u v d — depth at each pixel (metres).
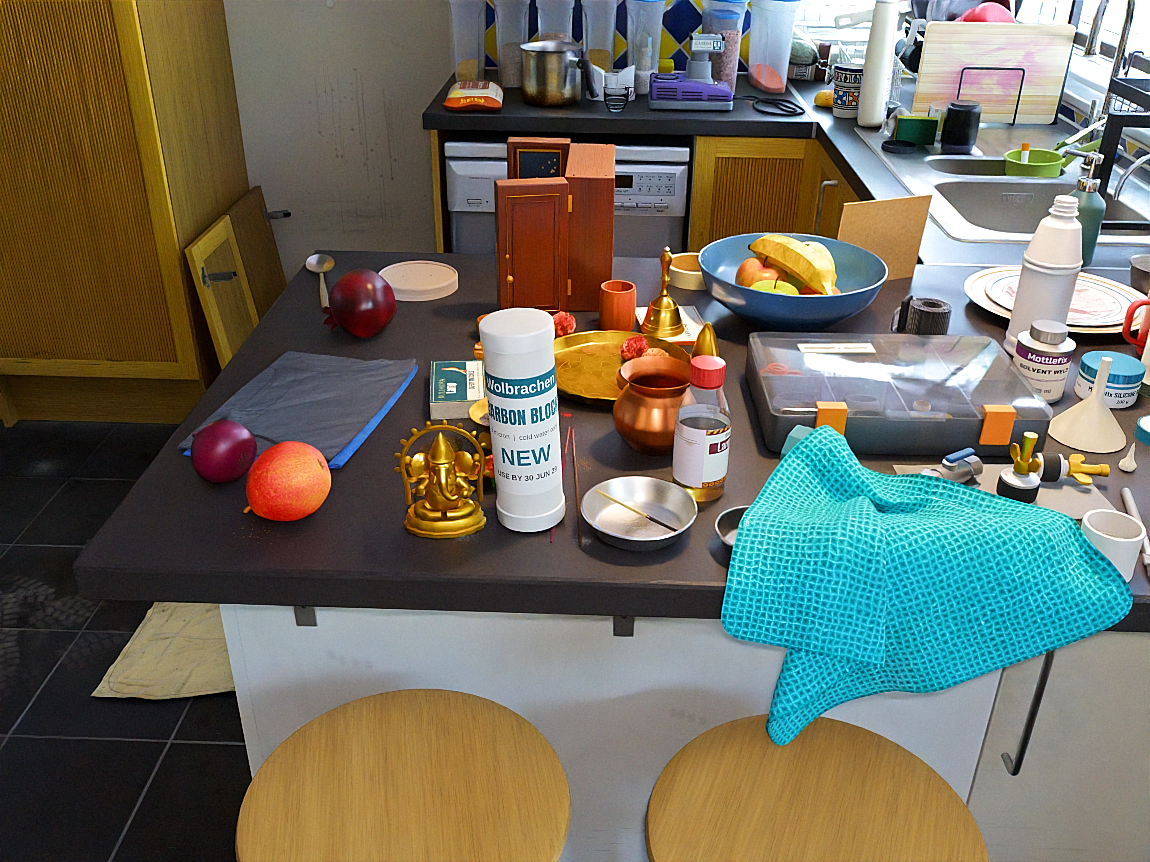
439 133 2.588
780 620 0.903
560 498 0.971
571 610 0.919
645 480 1.009
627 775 1.320
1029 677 1.224
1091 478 1.037
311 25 3.021
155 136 2.581
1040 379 1.199
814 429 1.057
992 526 0.903
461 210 2.637
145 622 2.255
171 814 1.815
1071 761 1.286
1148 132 2.158
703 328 1.289
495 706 1.129
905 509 0.985
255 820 0.991
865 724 1.267
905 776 1.052
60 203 2.675
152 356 2.876
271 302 3.220
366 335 1.331
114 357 2.881
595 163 1.407
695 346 1.300
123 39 2.474
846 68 2.476
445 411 1.155
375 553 0.935
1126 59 2.037
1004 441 1.079
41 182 2.650
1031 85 2.433
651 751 1.299
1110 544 0.892
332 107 3.131
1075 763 1.287
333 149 3.191
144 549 0.935
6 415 2.998
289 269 3.381
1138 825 1.335
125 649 2.179
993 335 1.386
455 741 1.087
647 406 1.058
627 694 1.256
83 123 2.576
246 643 1.236
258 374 1.239
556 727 1.285
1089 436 1.113
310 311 1.424
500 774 1.049
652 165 2.573
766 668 1.230
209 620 2.254
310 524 0.973
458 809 1.011
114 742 1.959
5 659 2.156
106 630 2.241
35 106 2.560
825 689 0.920
